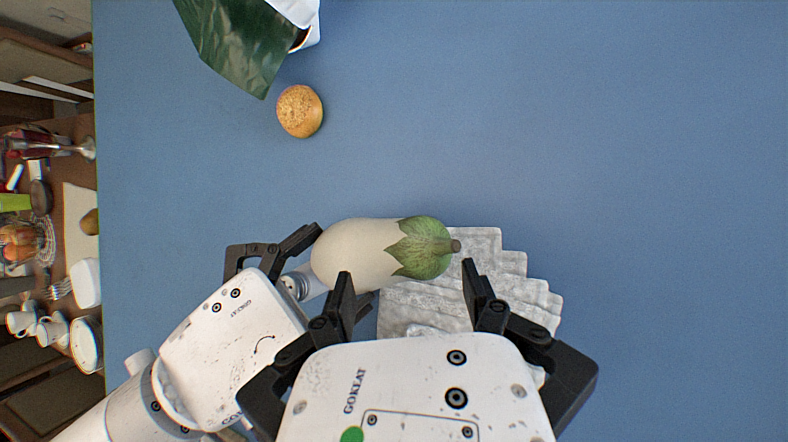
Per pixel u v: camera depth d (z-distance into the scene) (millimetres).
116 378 747
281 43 391
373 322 422
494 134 338
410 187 384
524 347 148
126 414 210
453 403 104
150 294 653
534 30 314
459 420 98
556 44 307
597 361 312
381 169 400
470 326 318
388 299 356
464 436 94
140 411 211
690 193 272
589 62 296
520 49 321
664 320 286
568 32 302
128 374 720
